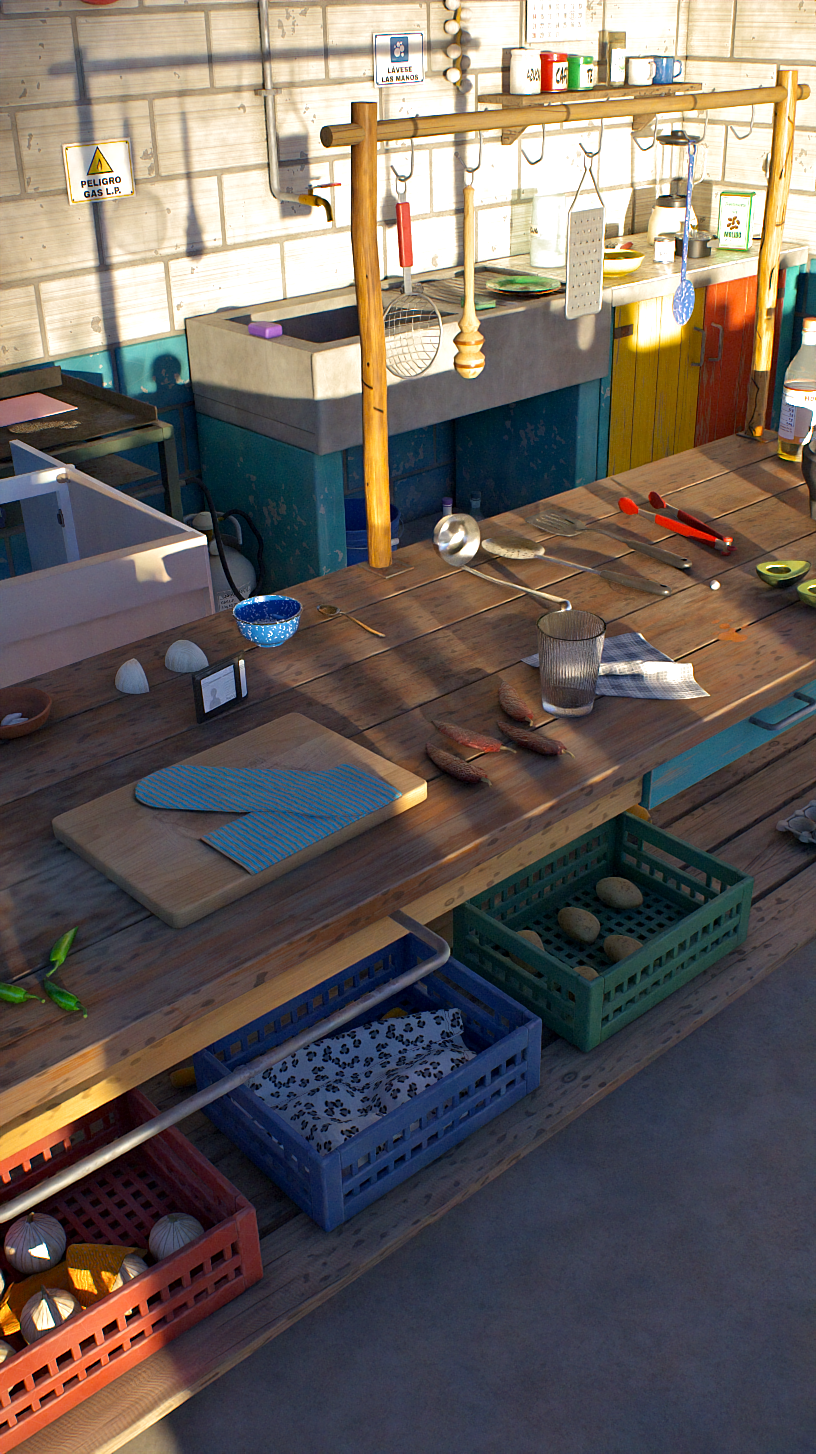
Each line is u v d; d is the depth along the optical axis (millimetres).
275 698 1790
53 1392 1526
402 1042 1999
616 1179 2147
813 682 1980
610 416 4271
